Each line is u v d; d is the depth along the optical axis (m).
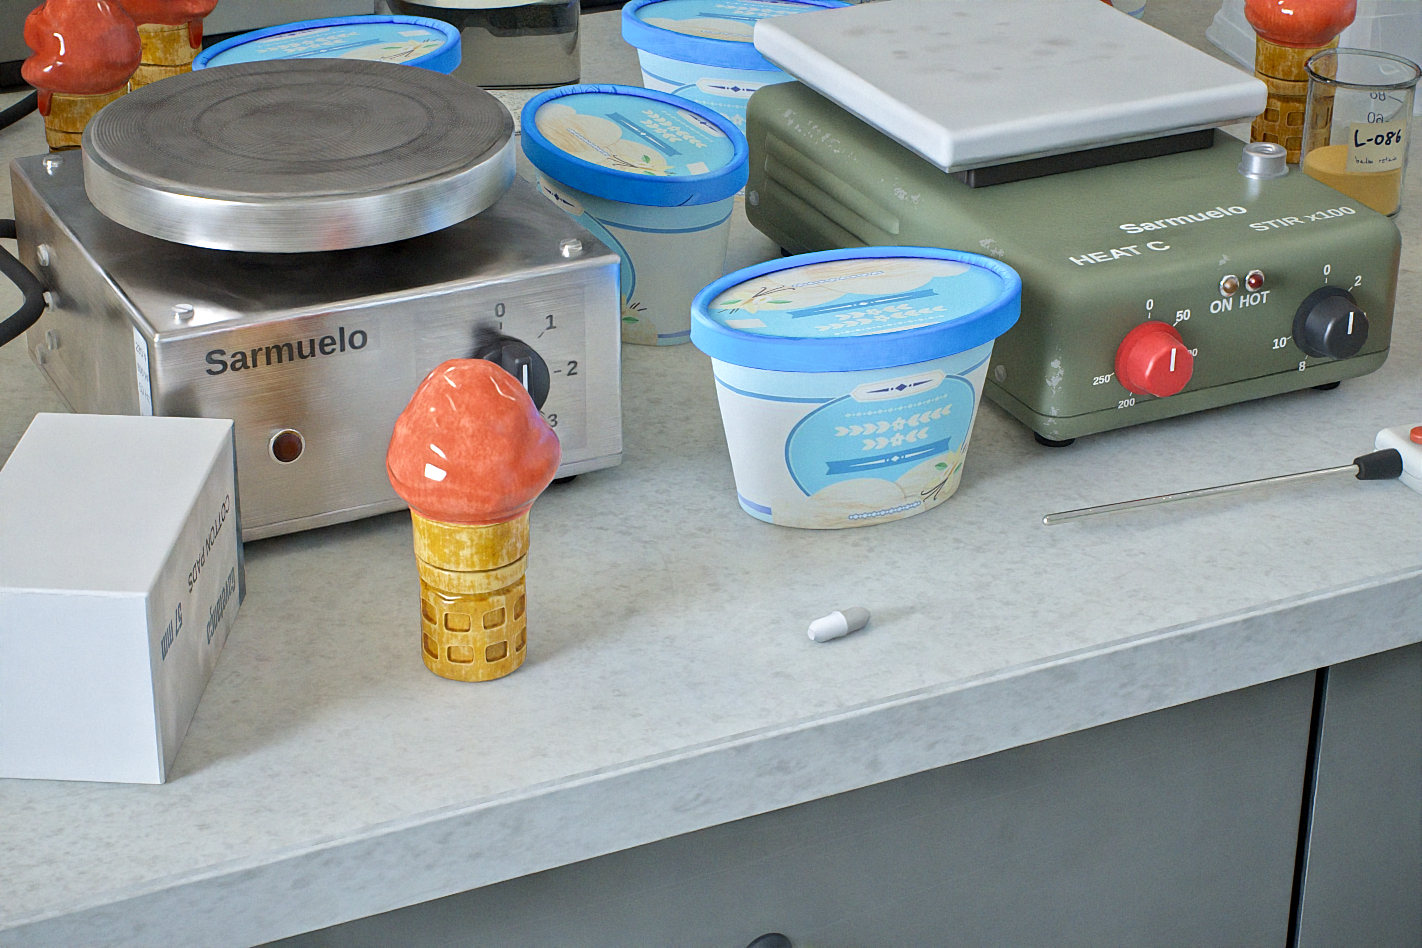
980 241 1.191
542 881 1.013
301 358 1.074
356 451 1.099
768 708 1.003
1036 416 1.171
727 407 1.114
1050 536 1.124
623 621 1.062
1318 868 1.185
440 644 1.017
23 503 0.987
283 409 1.079
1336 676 1.146
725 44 1.391
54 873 0.916
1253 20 1.462
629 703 1.011
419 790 0.955
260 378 1.070
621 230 1.253
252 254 1.114
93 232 1.132
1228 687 1.079
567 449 1.140
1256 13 1.458
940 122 1.217
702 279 1.267
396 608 1.069
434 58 1.371
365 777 0.967
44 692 0.949
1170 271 1.164
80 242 1.124
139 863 0.916
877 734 1.013
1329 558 1.110
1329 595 1.085
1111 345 1.161
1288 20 1.445
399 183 1.089
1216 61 1.291
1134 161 1.265
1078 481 1.166
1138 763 1.117
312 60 1.211
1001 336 1.183
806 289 1.131
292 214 1.076
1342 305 1.189
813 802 1.053
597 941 1.034
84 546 0.959
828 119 1.309
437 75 1.196
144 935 0.913
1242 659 1.077
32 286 1.184
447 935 1.004
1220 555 1.112
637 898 1.035
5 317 1.302
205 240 1.084
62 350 1.181
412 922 0.995
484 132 1.136
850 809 1.062
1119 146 1.257
